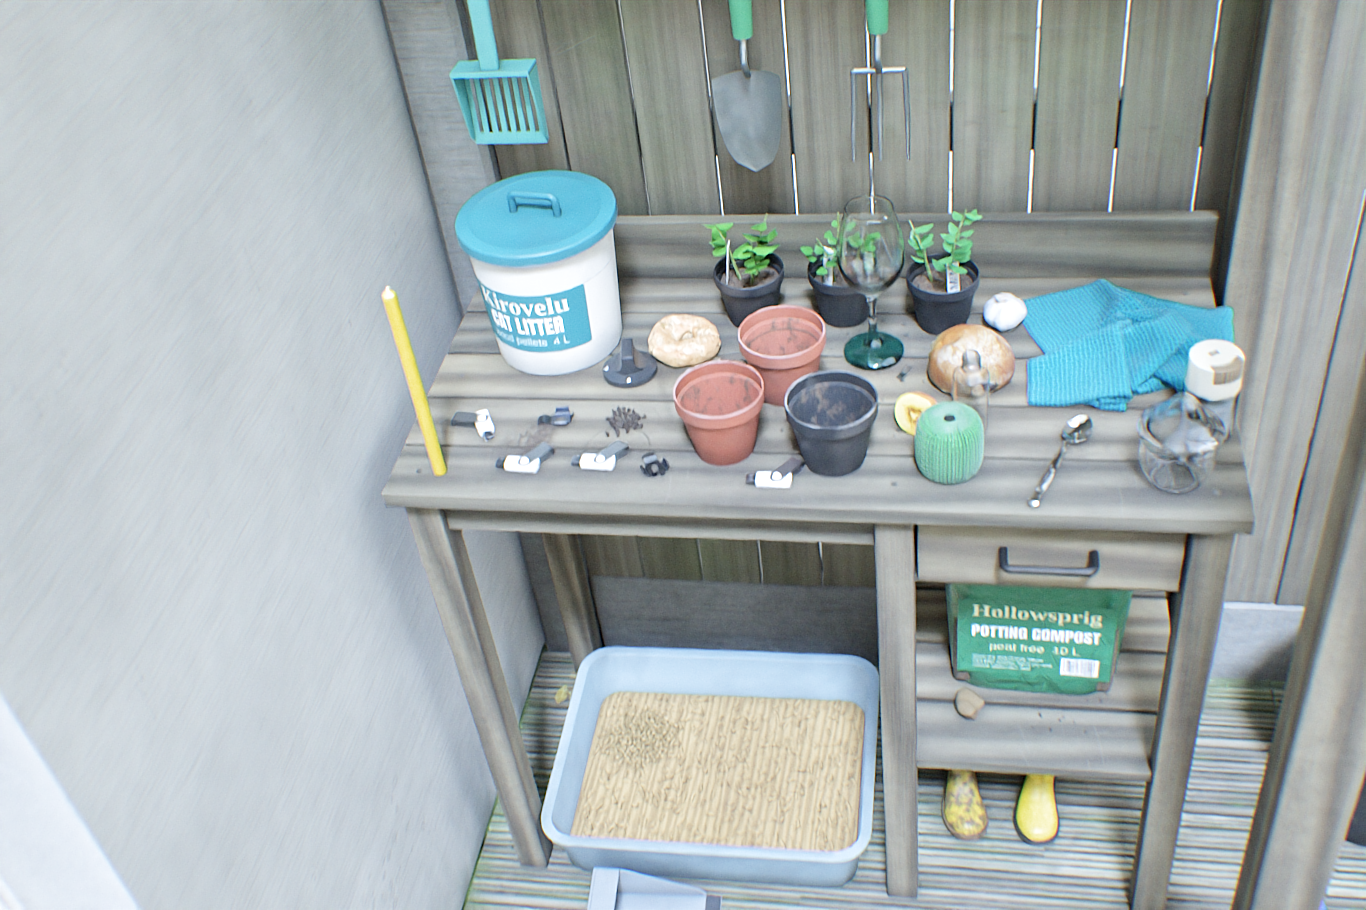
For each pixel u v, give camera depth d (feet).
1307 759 4.487
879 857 7.128
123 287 4.200
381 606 6.105
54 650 3.921
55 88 3.870
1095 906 6.798
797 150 6.131
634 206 6.447
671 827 7.283
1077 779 7.337
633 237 6.368
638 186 6.375
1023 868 6.992
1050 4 5.532
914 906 6.908
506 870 7.311
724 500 5.331
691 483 5.423
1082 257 6.064
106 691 4.163
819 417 5.466
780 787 7.384
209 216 4.663
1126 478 5.180
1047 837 7.029
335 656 5.670
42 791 3.973
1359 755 4.436
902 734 6.121
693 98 6.043
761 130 5.793
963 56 5.733
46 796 3.987
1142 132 5.819
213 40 4.662
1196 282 6.018
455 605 6.041
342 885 5.783
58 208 3.894
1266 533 7.109
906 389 5.701
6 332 3.696
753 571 7.871
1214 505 5.028
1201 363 5.064
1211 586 5.269
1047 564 5.385
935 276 5.927
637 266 6.467
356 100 5.745
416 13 5.913
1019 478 5.243
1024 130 5.900
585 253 5.688
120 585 4.220
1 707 3.727
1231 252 5.752
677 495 5.381
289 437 5.245
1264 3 5.190
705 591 8.034
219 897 4.825
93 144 4.042
